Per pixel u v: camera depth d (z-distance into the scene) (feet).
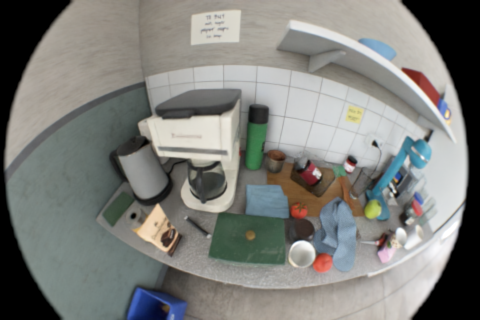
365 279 2.073
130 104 1.622
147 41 1.275
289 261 0.883
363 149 1.800
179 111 0.731
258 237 0.951
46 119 0.366
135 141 1.160
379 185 1.292
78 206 0.873
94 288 0.690
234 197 1.572
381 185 1.249
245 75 1.560
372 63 0.521
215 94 1.029
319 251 0.999
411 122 1.058
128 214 0.903
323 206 1.409
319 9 0.722
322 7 0.684
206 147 0.897
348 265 0.806
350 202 1.393
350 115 1.533
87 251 0.853
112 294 0.965
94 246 1.001
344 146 1.882
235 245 0.901
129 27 0.916
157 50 1.396
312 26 0.473
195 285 2.671
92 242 0.985
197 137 0.854
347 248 0.948
